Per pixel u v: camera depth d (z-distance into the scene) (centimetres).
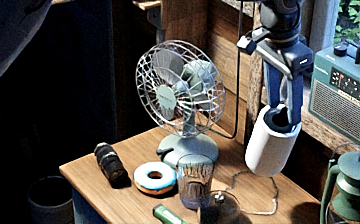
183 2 191.1
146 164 165.3
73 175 166.6
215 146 174.0
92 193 161.3
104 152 166.1
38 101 281.4
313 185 185.6
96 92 233.8
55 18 241.2
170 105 157.6
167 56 158.3
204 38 202.5
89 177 166.1
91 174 167.0
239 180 166.0
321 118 153.0
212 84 163.3
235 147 176.7
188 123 167.8
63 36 240.7
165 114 160.8
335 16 158.7
